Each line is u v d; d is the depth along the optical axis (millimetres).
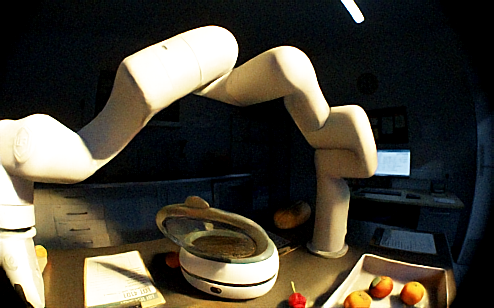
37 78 1102
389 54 1546
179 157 2266
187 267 284
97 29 1441
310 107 327
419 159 1377
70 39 1292
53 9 813
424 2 726
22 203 108
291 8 1466
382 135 1747
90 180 1310
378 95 1759
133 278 297
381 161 1648
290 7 1452
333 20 1540
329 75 2303
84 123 1541
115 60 1705
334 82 2250
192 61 193
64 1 804
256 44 2251
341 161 388
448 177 1031
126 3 1195
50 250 287
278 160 3159
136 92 170
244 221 204
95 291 220
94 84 1364
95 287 231
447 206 753
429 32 1023
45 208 897
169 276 334
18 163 90
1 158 83
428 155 1285
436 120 1182
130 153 1843
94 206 1188
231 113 2761
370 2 1089
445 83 1025
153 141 2058
